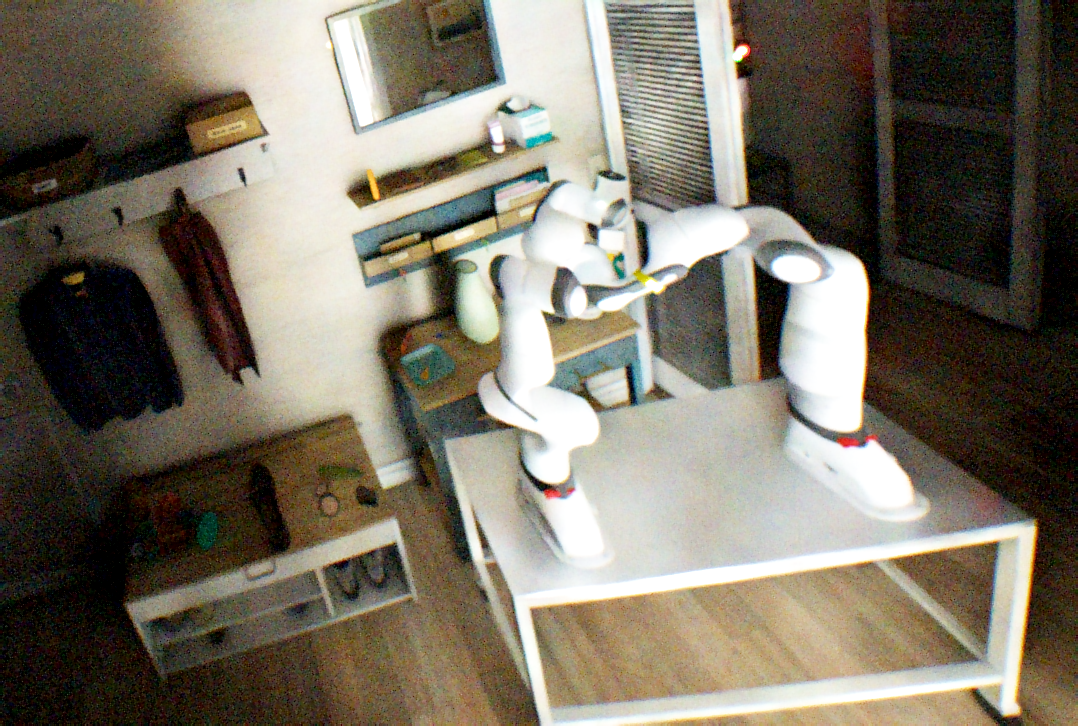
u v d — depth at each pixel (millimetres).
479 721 1180
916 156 1700
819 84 2117
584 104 1635
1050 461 1242
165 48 1520
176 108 1550
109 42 1507
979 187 1601
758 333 1884
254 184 1603
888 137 1761
